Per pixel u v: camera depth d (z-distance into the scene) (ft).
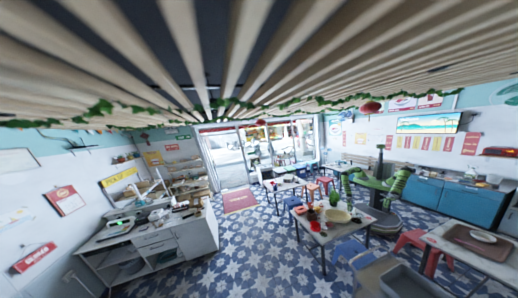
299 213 5.627
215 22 2.109
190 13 0.858
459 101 6.412
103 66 1.390
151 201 6.682
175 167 10.728
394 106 8.667
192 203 6.281
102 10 0.781
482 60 2.576
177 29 0.974
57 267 4.058
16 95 1.785
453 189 6.463
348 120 11.852
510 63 3.010
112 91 2.180
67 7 1.639
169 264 5.814
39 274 3.690
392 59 2.013
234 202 10.697
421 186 7.517
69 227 4.628
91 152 6.227
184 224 5.482
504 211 5.988
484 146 6.136
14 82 1.443
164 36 2.280
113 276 5.435
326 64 1.994
